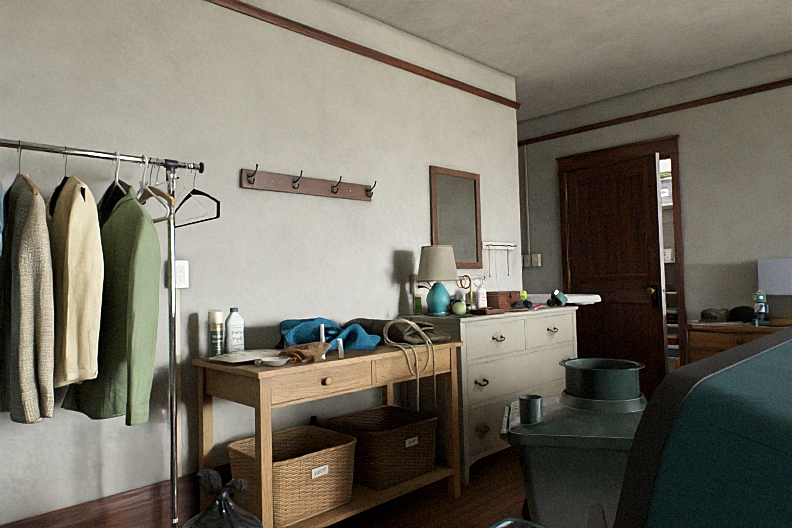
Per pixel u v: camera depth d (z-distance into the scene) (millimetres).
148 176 2264
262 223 2625
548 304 3690
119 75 2204
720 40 3626
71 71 2084
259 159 2630
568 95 4659
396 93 3301
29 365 1444
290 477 2087
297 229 2762
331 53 2967
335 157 2953
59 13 2064
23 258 1448
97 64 2148
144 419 1588
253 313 2570
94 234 1588
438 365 2626
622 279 4526
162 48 2329
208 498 2286
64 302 1530
